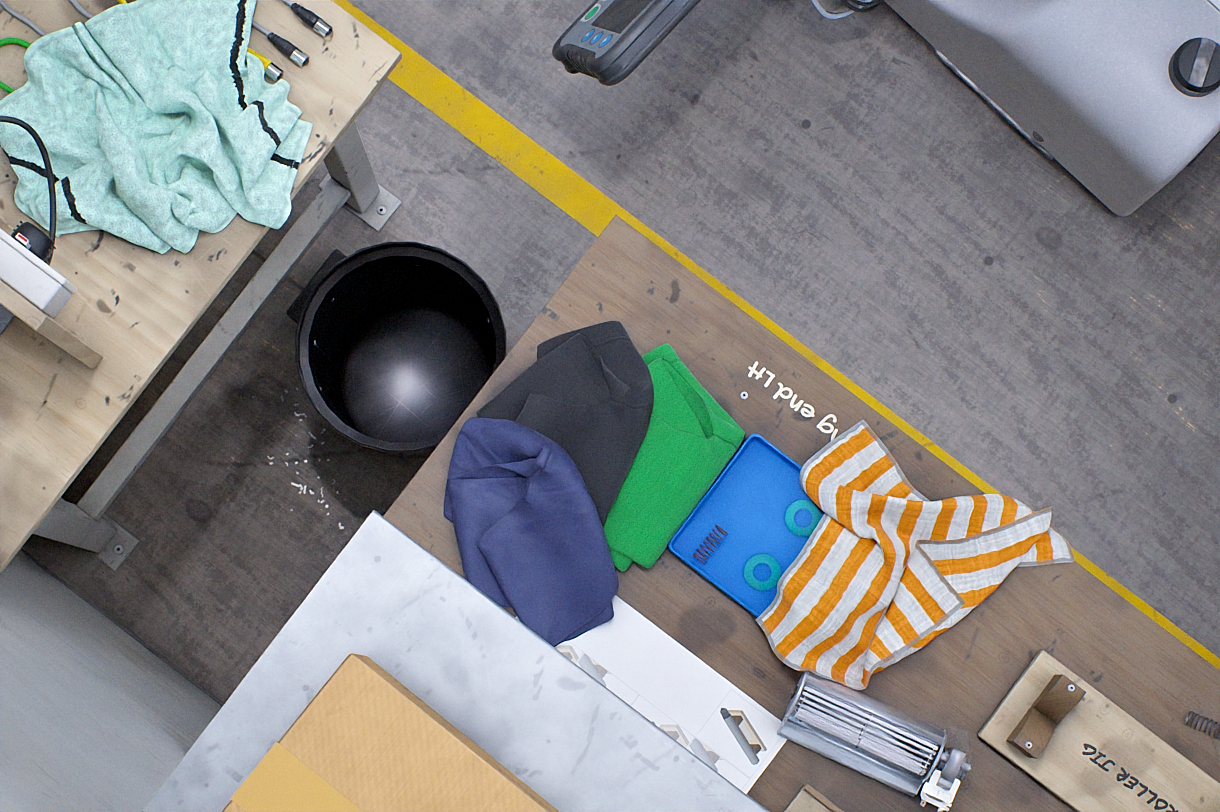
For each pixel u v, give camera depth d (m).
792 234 4.132
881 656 3.200
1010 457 4.109
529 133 4.140
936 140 4.144
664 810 2.219
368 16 4.151
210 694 4.053
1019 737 3.153
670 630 3.228
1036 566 3.237
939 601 3.227
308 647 2.227
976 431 4.112
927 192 4.138
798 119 4.144
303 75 3.273
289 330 4.116
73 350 3.091
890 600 3.208
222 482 4.098
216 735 2.221
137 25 3.263
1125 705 3.226
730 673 3.225
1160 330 4.125
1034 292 4.128
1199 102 3.783
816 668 3.190
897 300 4.125
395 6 4.153
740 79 4.148
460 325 4.112
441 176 4.134
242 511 4.095
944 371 4.118
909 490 3.203
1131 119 3.801
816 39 4.154
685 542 3.233
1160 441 4.113
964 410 4.114
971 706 3.224
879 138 4.143
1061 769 3.202
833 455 3.242
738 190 4.136
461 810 2.059
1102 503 4.105
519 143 4.138
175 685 3.819
